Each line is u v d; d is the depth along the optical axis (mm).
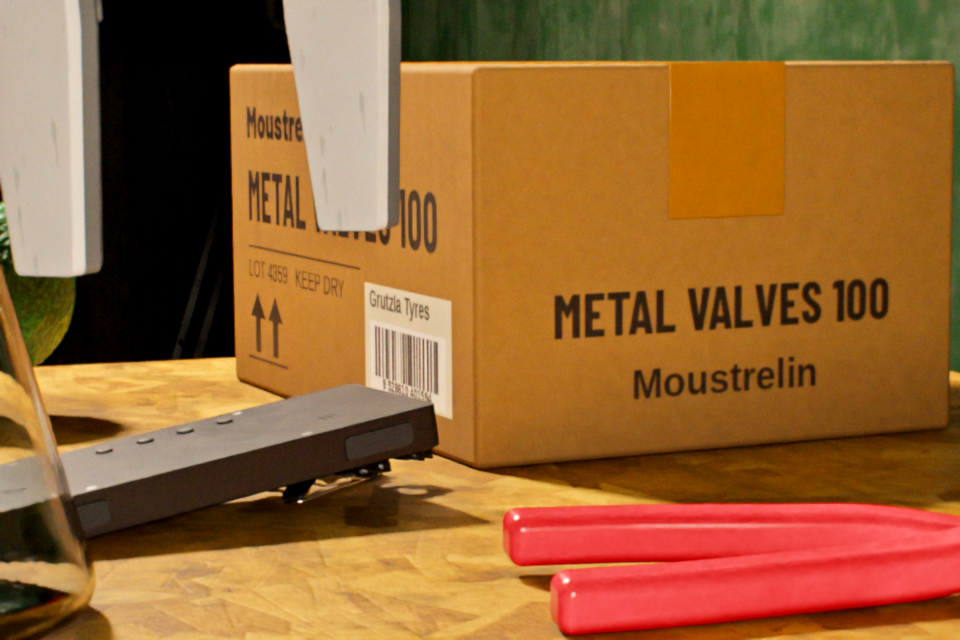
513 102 809
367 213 541
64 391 1022
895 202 878
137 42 5624
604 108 824
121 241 5056
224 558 678
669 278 841
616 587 583
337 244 927
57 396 1007
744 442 862
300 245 965
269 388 1010
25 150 484
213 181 5718
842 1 1433
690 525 647
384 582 646
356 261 910
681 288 844
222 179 5615
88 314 5050
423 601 623
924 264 887
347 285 920
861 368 880
